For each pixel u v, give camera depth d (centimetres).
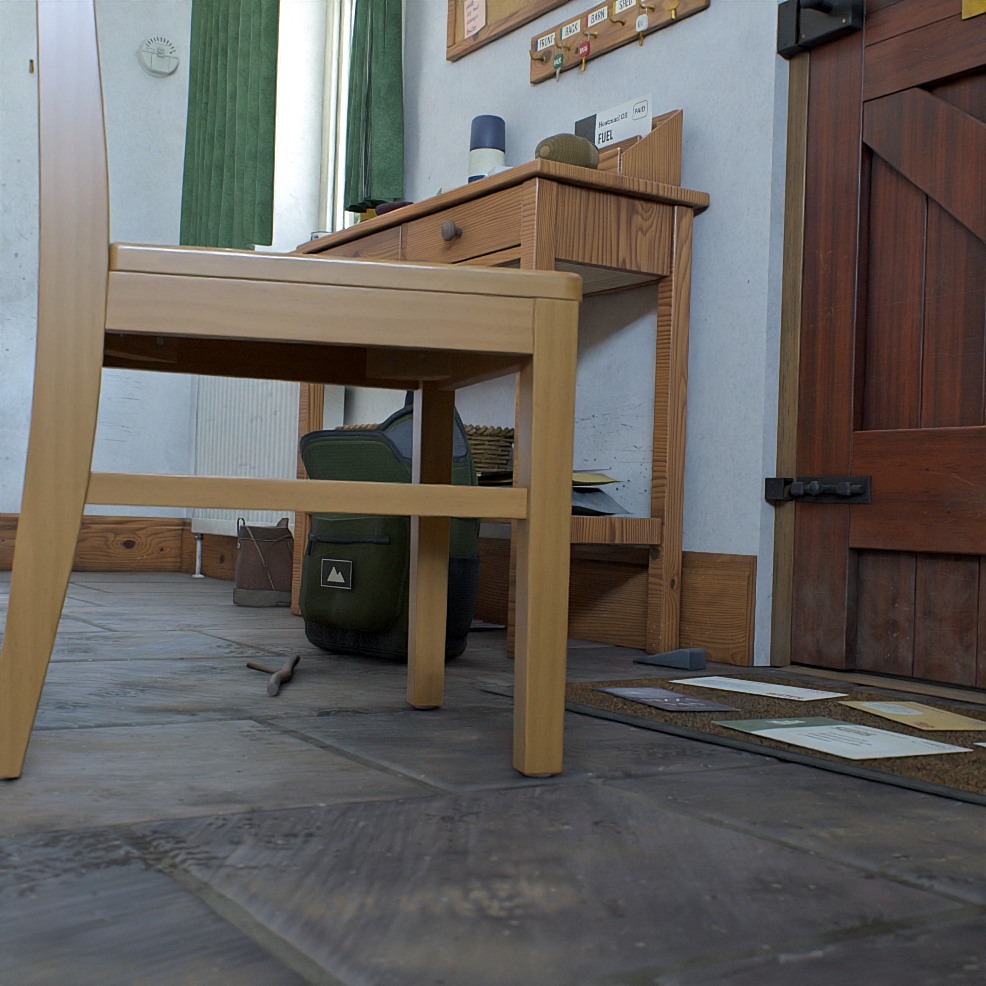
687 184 238.7
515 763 122.4
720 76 232.3
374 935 75.1
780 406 221.2
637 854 95.0
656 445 232.9
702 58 236.5
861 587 208.1
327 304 117.2
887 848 98.8
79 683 172.2
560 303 120.9
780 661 219.0
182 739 134.6
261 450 368.9
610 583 250.0
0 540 419.0
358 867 89.1
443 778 119.5
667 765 128.7
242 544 308.8
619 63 257.0
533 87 282.0
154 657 203.1
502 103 292.2
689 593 231.1
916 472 197.1
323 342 117.5
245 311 116.0
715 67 233.5
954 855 97.3
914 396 200.8
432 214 244.7
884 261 206.7
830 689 188.3
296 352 154.6
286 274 116.5
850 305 209.1
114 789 110.5
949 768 128.7
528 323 120.4
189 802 106.9
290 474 351.8
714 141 233.0
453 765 125.4
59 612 112.5
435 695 159.9
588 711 160.0
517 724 122.1
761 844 99.1
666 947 74.5
